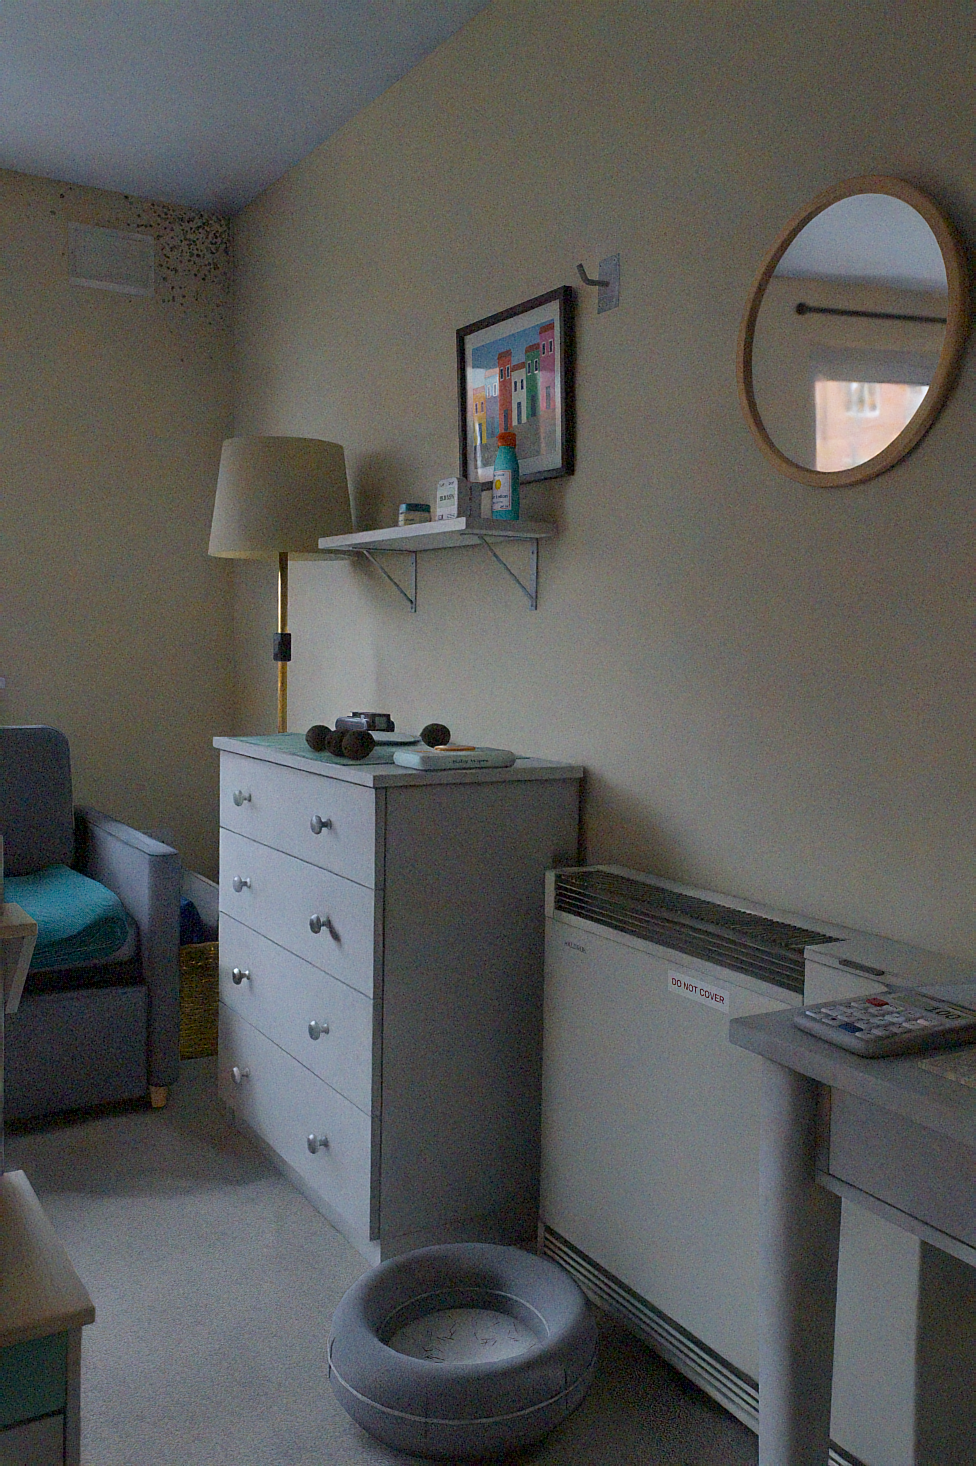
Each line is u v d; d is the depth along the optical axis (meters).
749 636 1.905
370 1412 1.677
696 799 2.018
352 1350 1.725
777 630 1.854
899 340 1.629
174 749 3.810
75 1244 2.249
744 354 1.864
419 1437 1.647
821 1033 1.100
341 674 3.194
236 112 3.051
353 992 2.154
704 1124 1.767
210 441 3.801
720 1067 1.735
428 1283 1.951
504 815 2.194
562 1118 2.073
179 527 3.771
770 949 1.650
